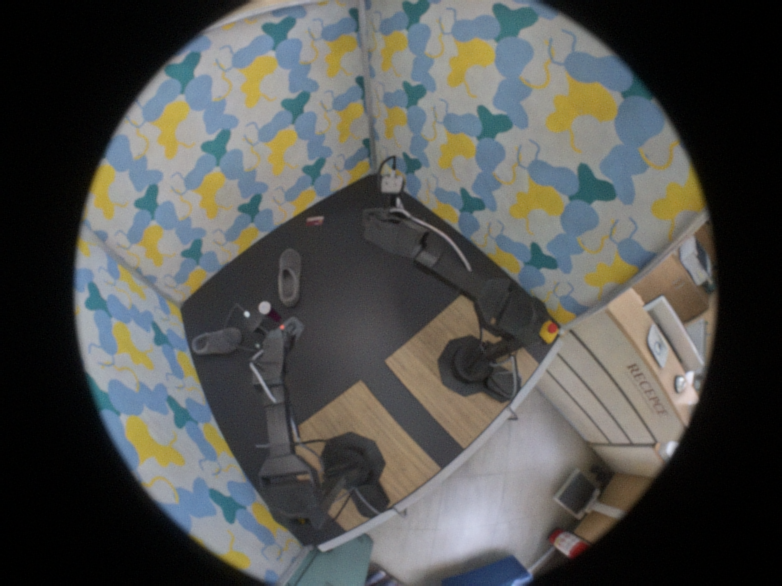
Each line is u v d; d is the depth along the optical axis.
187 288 0.871
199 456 0.432
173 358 0.630
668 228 0.277
